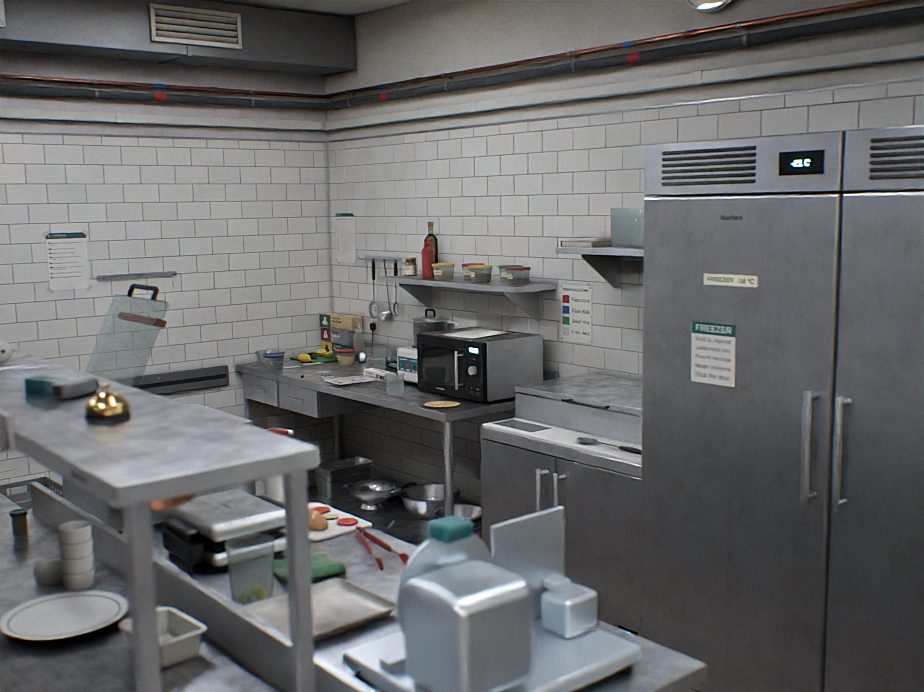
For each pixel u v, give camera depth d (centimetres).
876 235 281.3
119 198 544.6
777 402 311.4
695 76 403.6
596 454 379.1
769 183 305.8
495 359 464.0
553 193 478.3
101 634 220.0
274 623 223.3
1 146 504.0
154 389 566.0
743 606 329.5
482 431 428.3
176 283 570.2
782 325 307.2
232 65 565.7
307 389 536.8
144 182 552.5
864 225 283.7
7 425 181.2
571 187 469.0
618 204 448.3
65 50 502.9
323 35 573.7
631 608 373.2
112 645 214.4
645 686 192.3
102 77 532.6
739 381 321.3
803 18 371.2
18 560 267.6
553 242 481.8
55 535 287.7
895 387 281.8
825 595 307.2
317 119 617.9
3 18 463.7
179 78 559.5
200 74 567.0
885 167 277.6
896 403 282.1
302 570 169.2
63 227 527.3
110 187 540.9
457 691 172.7
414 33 546.2
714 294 325.1
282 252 611.4
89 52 510.5
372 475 611.4
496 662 176.0
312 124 609.9
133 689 194.6
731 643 334.8
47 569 254.9
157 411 198.5
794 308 303.4
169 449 166.9
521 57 485.6
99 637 218.5
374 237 594.7
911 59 341.8
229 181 584.5
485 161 512.8
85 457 162.5
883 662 293.5
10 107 505.2
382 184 582.9
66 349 534.7
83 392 216.3
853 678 301.5
